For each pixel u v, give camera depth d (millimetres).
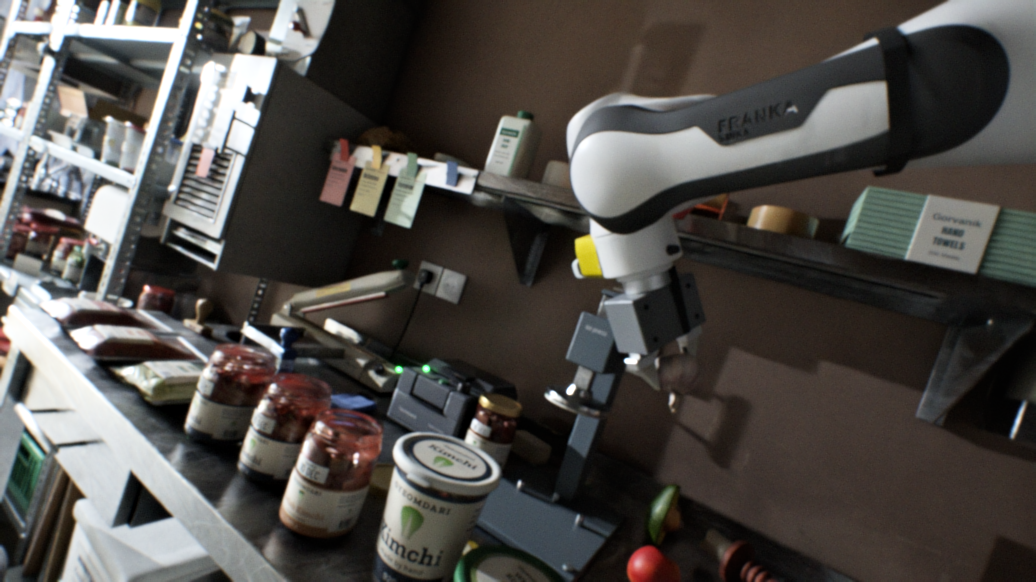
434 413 856
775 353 901
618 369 731
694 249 994
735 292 948
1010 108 214
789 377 885
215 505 500
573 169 362
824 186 900
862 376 834
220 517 487
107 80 2245
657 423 983
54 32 1669
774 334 906
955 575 745
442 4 1434
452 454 495
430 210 1348
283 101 1149
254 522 494
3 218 1650
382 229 1422
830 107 244
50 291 1509
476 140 1304
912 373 802
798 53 952
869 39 261
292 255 1298
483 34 1343
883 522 794
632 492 952
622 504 889
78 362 712
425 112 1408
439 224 1326
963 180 805
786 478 866
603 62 1154
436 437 528
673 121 302
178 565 810
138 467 571
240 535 470
